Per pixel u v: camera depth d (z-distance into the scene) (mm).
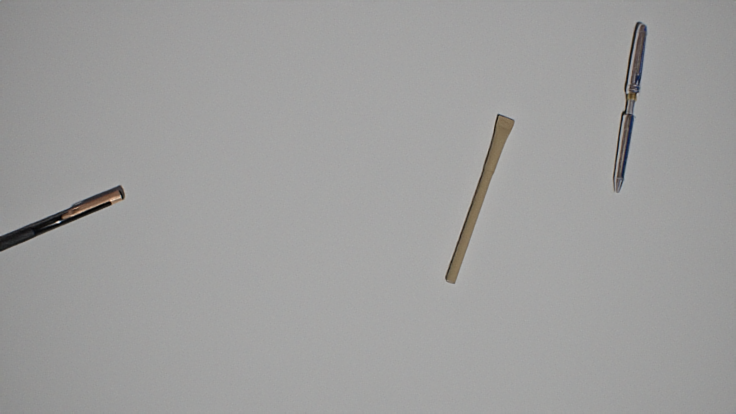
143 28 989
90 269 930
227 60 988
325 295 943
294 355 928
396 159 978
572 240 973
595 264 970
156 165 958
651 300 966
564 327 953
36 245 931
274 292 939
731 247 985
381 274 951
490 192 978
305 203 961
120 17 989
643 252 976
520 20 1022
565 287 962
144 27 989
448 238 964
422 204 970
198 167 961
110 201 938
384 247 957
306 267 947
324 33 1002
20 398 898
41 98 964
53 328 915
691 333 962
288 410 916
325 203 963
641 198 989
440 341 941
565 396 938
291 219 956
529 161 988
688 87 1020
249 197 958
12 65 969
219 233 948
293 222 956
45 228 927
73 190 946
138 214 946
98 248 936
